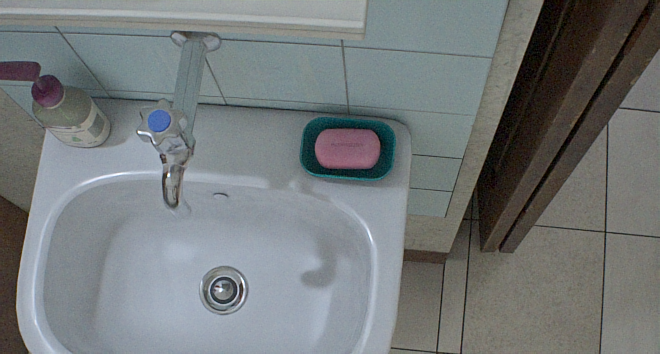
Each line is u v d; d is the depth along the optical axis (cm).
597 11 76.9
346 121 93.1
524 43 75.1
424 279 174.1
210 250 107.8
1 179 147.9
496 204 148.8
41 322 93.7
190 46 79.3
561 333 168.7
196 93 78.9
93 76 93.3
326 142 91.5
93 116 91.9
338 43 78.5
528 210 140.0
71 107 88.5
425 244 159.3
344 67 83.7
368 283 92.7
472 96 86.8
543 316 169.9
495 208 150.1
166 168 76.9
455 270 173.8
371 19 73.0
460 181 118.4
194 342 105.2
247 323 105.4
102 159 97.3
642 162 175.0
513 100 129.7
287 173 94.7
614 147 176.4
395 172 93.5
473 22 71.1
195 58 79.1
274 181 94.7
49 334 93.3
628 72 84.7
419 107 91.6
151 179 96.5
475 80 82.8
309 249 106.1
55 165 97.8
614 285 169.8
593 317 168.7
